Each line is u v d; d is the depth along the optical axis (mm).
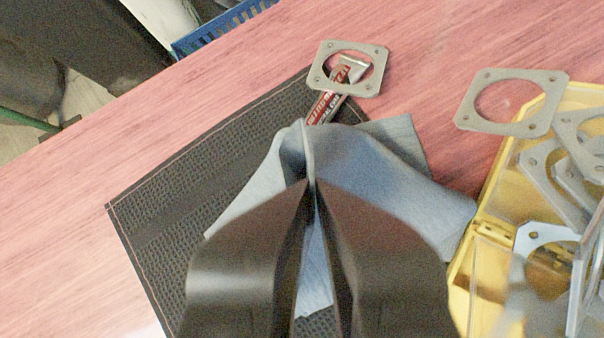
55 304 360
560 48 325
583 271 186
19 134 1477
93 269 361
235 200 343
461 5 354
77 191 387
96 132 400
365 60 359
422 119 334
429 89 340
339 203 106
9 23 895
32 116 1387
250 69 382
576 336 208
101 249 365
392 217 91
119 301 348
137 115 395
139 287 348
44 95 1373
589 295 224
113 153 390
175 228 352
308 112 336
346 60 350
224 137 365
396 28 361
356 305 71
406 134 328
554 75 289
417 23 358
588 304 222
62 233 378
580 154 248
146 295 344
